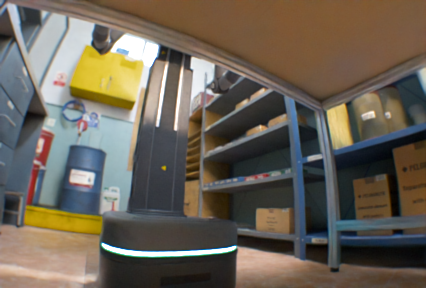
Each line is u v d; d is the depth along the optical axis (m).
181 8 0.484
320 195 1.360
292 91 0.783
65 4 0.397
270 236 1.175
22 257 0.550
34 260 0.563
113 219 0.453
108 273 0.403
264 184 1.471
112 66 2.216
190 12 0.497
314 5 0.439
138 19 0.501
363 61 0.606
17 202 1.063
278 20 0.505
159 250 0.440
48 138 1.672
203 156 2.163
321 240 0.854
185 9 0.487
